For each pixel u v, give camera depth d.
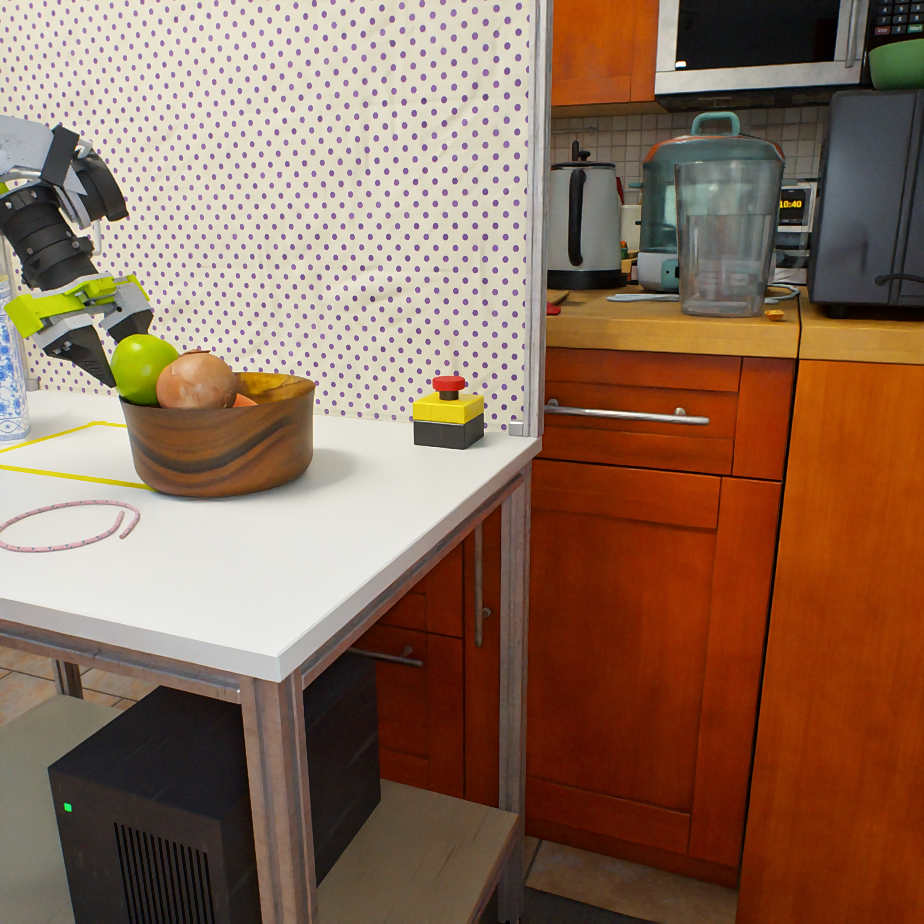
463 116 0.989
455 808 1.200
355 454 0.979
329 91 1.043
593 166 1.471
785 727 1.136
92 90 1.173
